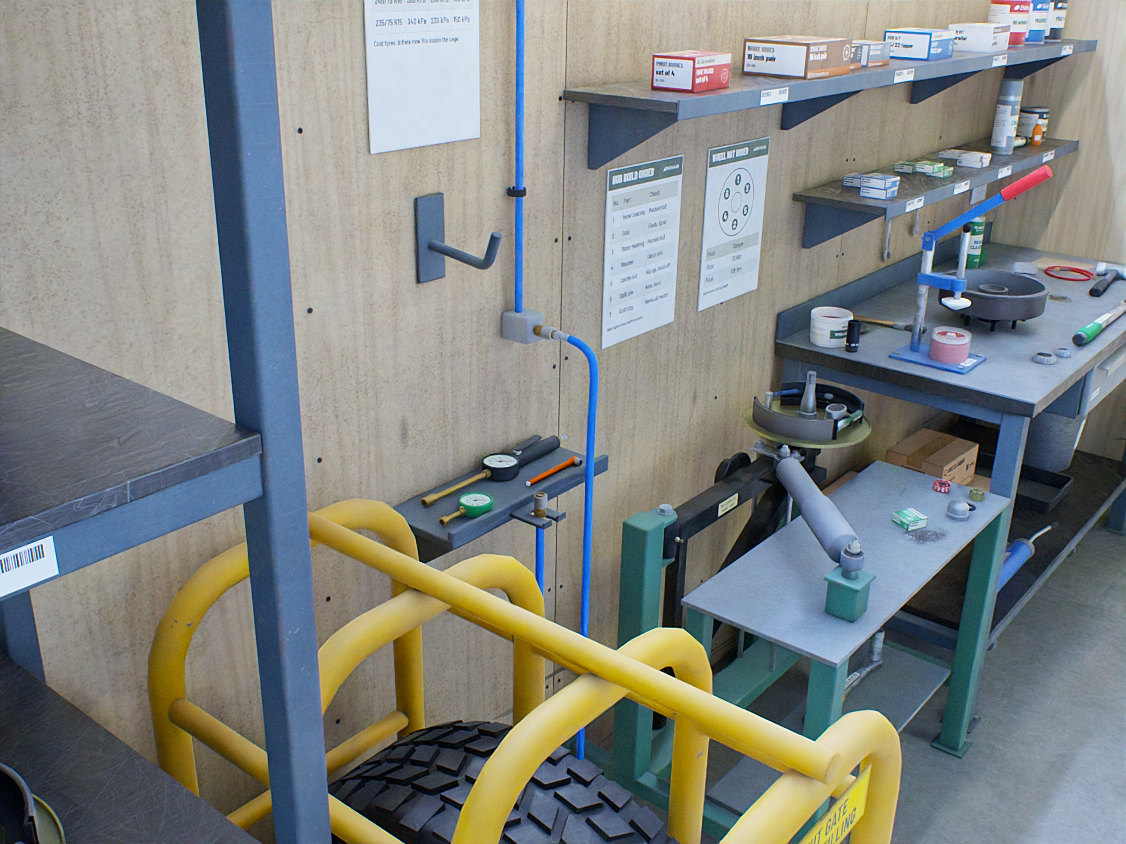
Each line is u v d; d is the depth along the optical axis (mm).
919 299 2812
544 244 2131
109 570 1577
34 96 1333
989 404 2643
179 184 1509
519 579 1628
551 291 2183
